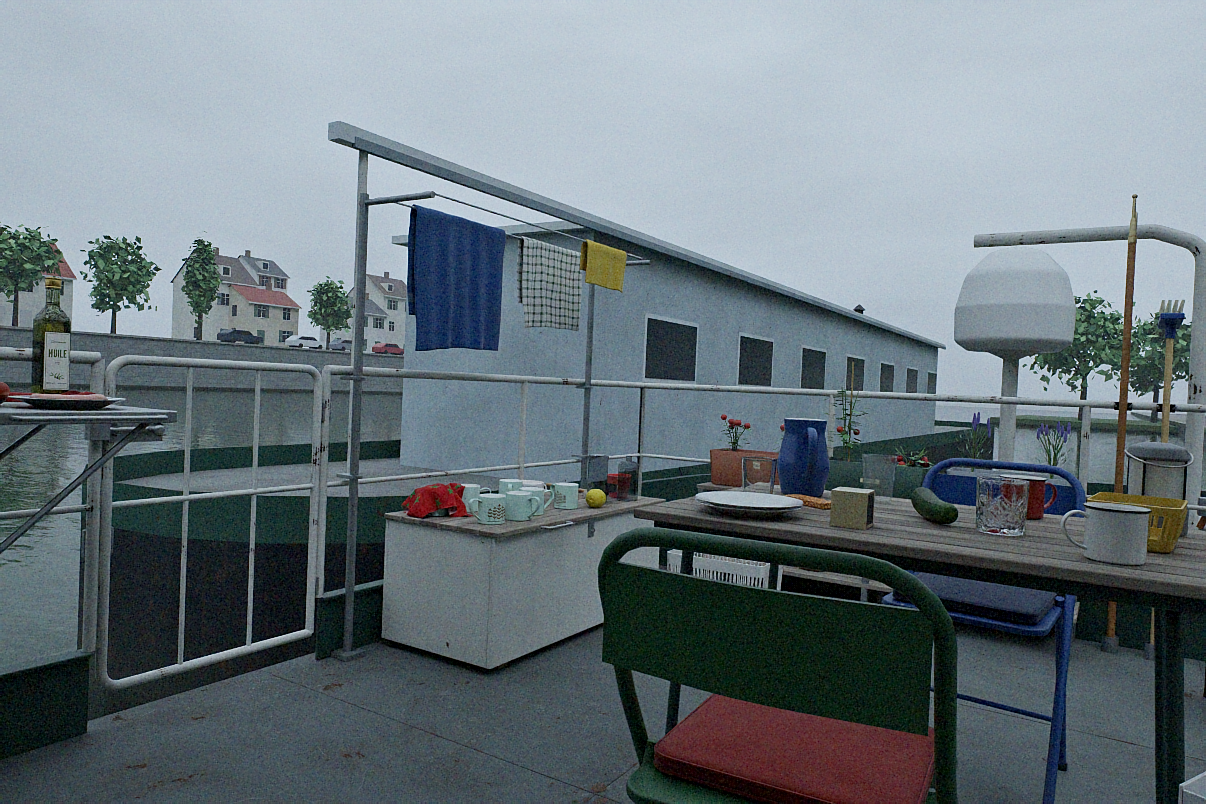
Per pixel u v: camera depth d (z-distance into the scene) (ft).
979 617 6.032
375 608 9.363
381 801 5.879
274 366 8.071
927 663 2.556
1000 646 10.291
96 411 5.107
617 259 11.445
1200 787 3.370
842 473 11.526
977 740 7.395
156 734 6.794
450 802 5.907
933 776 3.445
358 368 8.780
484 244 10.145
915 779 3.206
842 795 3.048
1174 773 3.704
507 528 8.583
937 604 2.535
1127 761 7.091
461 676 8.430
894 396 12.038
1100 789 6.548
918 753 3.439
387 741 6.851
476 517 8.758
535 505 9.466
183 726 6.968
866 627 2.623
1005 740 7.422
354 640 9.124
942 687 2.632
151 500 7.120
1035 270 11.894
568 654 9.265
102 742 6.608
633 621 3.035
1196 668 9.751
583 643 9.684
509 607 8.613
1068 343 12.055
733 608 2.803
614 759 6.703
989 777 6.674
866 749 3.406
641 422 14.384
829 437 12.563
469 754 6.679
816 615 2.682
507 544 8.534
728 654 2.812
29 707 6.390
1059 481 10.088
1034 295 11.804
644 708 7.798
